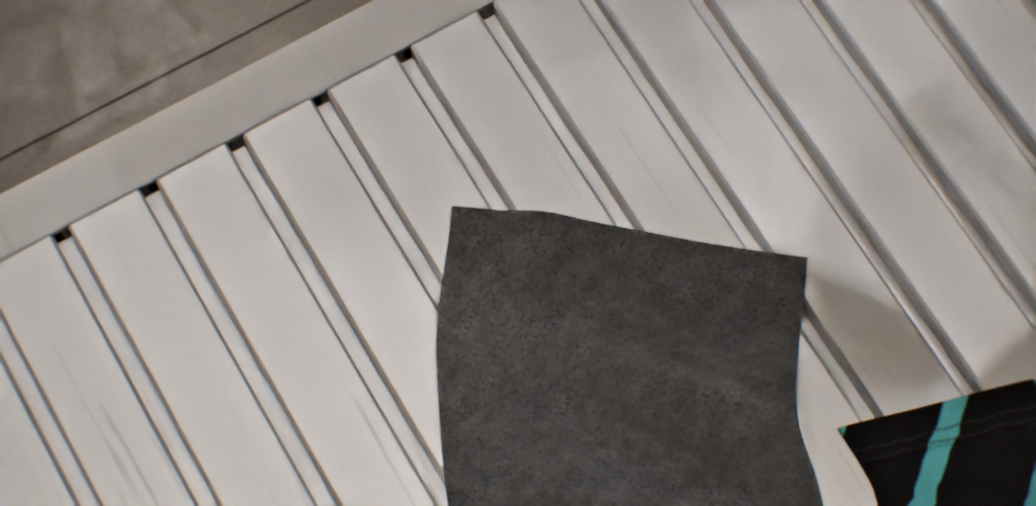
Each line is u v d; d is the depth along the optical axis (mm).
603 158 959
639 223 947
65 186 962
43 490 907
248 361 939
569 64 976
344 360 926
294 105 975
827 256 940
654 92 983
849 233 943
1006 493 893
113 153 967
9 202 959
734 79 972
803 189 951
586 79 973
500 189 956
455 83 974
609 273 934
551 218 938
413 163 959
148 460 911
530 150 961
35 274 943
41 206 958
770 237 943
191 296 938
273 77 980
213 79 1823
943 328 926
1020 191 949
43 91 1822
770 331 921
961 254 939
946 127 961
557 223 938
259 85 978
